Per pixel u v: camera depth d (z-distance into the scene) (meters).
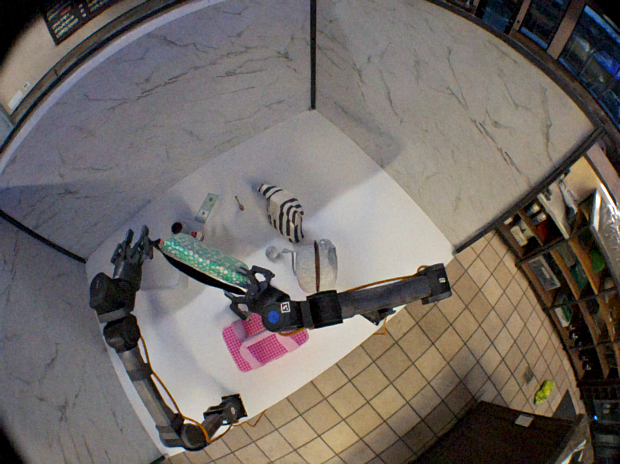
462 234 0.899
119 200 0.886
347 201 1.060
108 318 0.341
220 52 0.690
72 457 0.210
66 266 0.741
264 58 0.834
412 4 0.427
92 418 0.425
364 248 0.981
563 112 0.296
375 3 0.511
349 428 1.276
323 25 0.758
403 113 0.794
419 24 0.470
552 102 0.310
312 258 0.793
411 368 1.427
